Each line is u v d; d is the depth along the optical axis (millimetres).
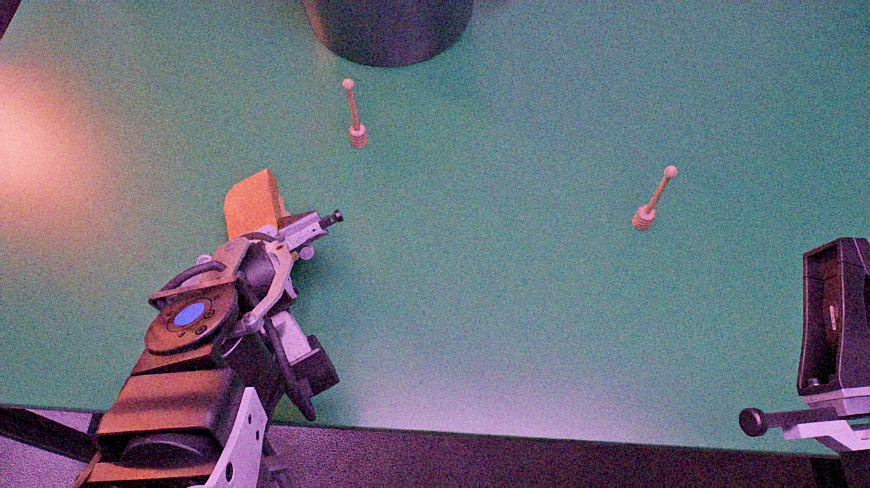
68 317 687
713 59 847
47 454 1328
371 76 843
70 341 674
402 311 684
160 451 334
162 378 365
